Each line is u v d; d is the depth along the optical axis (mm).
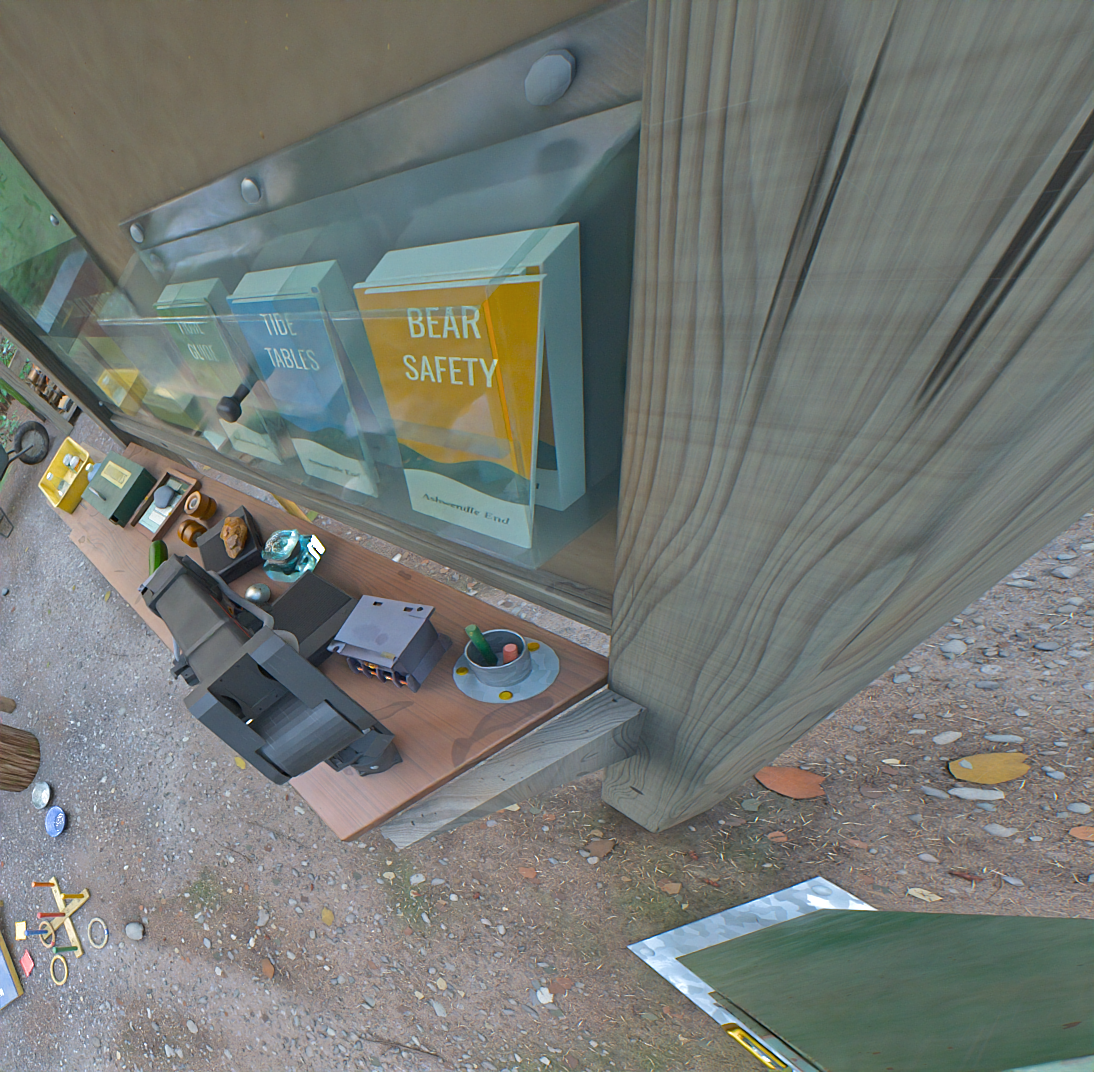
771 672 275
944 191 102
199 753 1853
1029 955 326
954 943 399
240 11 204
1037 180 94
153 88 269
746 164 118
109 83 288
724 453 184
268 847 1518
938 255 110
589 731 460
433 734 538
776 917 774
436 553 514
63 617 3061
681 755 475
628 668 393
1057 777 642
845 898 732
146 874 1903
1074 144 89
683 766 497
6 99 374
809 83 102
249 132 251
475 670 484
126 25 246
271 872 1489
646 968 869
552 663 470
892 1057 275
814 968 482
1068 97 86
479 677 498
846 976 426
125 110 298
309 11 186
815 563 198
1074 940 321
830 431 154
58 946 2220
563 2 141
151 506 1106
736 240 131
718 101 113
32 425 3879
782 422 161
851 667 289
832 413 150
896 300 120
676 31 108
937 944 412
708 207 129
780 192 118
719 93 112
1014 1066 209
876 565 181
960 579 216
